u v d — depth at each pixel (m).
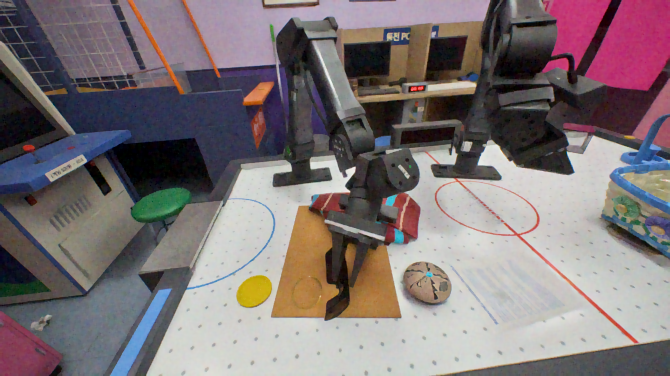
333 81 0.418
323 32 0.425
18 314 1.240
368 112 2.416
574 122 2.331
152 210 1.283
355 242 0.419
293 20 0.409
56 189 1.210
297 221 0.581
